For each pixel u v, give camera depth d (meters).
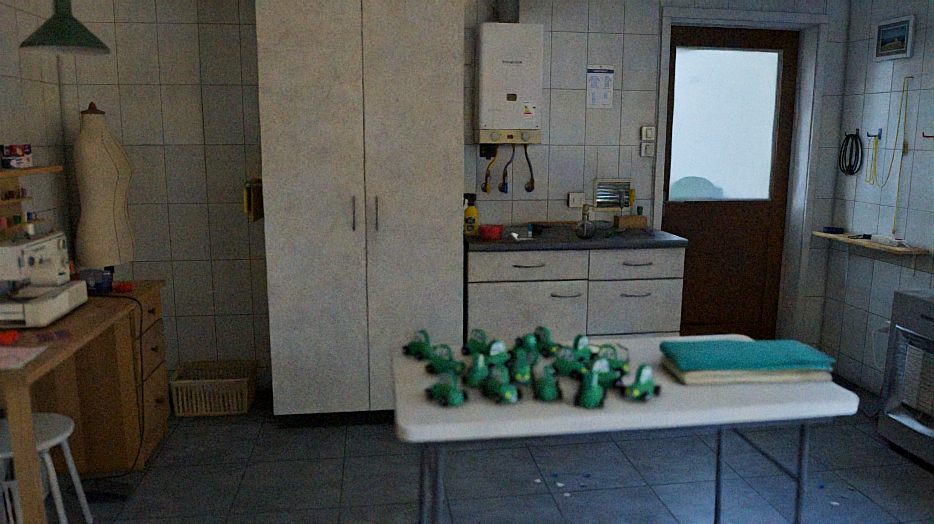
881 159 3.612
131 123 3.389
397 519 2.482
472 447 3.068
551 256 3.277
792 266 4.108
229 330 3.639
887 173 3.570
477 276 3.243
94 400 2.734
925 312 2.778
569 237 3.378
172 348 3.612
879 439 3.133
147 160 3.431
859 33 3.749
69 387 2.711
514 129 3.518
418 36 2.956
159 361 3.009
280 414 3.163
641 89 3.727
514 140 3.472
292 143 2.960
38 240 2.349
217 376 3.673
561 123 3.698
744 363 1.824
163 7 3.317
